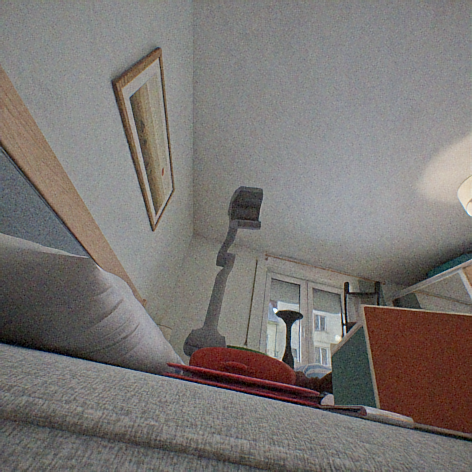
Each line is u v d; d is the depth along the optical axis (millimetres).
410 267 3106
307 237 2953
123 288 206
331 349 341
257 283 3094
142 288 1646
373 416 115
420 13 1202
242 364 329
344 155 1933
